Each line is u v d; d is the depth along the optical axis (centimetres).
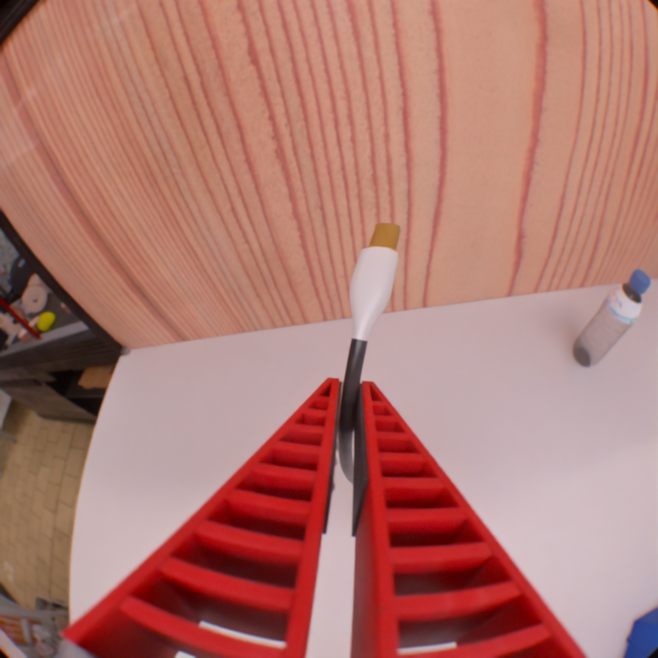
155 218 34.9
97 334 53.6
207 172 30.6
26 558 76.2
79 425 145.2
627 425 28.3
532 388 37.9
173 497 37.5
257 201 34.7
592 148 24.0
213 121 25.4
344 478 36.3
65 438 139.7
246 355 53.5
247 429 43.7
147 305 49.5
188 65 19.4
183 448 43.0
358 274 9.0
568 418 33.1
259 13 15.9
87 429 142.1
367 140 28.5
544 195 32.0
